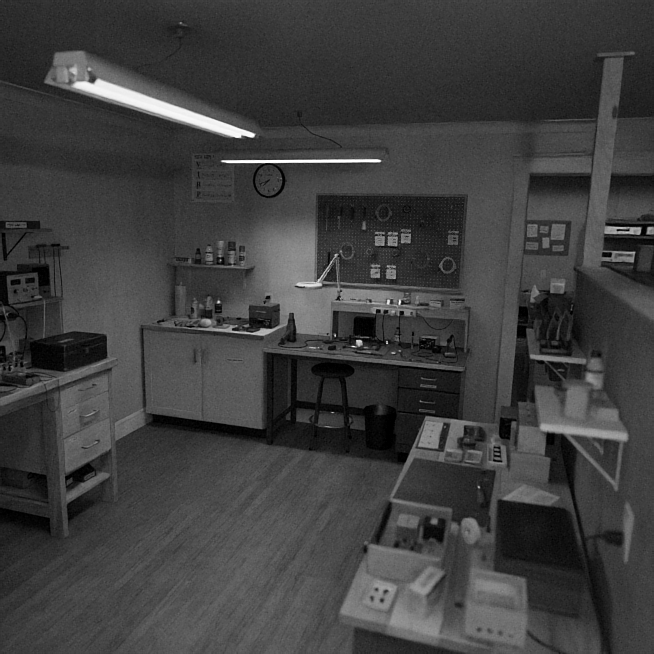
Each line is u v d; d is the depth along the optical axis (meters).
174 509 3.449
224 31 2.229
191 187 4.934
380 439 4.378
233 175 4.797
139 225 4.565
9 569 2.833
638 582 1.184
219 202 4.879
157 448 4.341
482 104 3.491
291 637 2.420
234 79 3.007
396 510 1.878
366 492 3.722
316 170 4.578
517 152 4.113
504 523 1.625
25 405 2.798
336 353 4.154
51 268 3.719
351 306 4.475
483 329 4.398
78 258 3.945
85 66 1.662
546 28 2.106
